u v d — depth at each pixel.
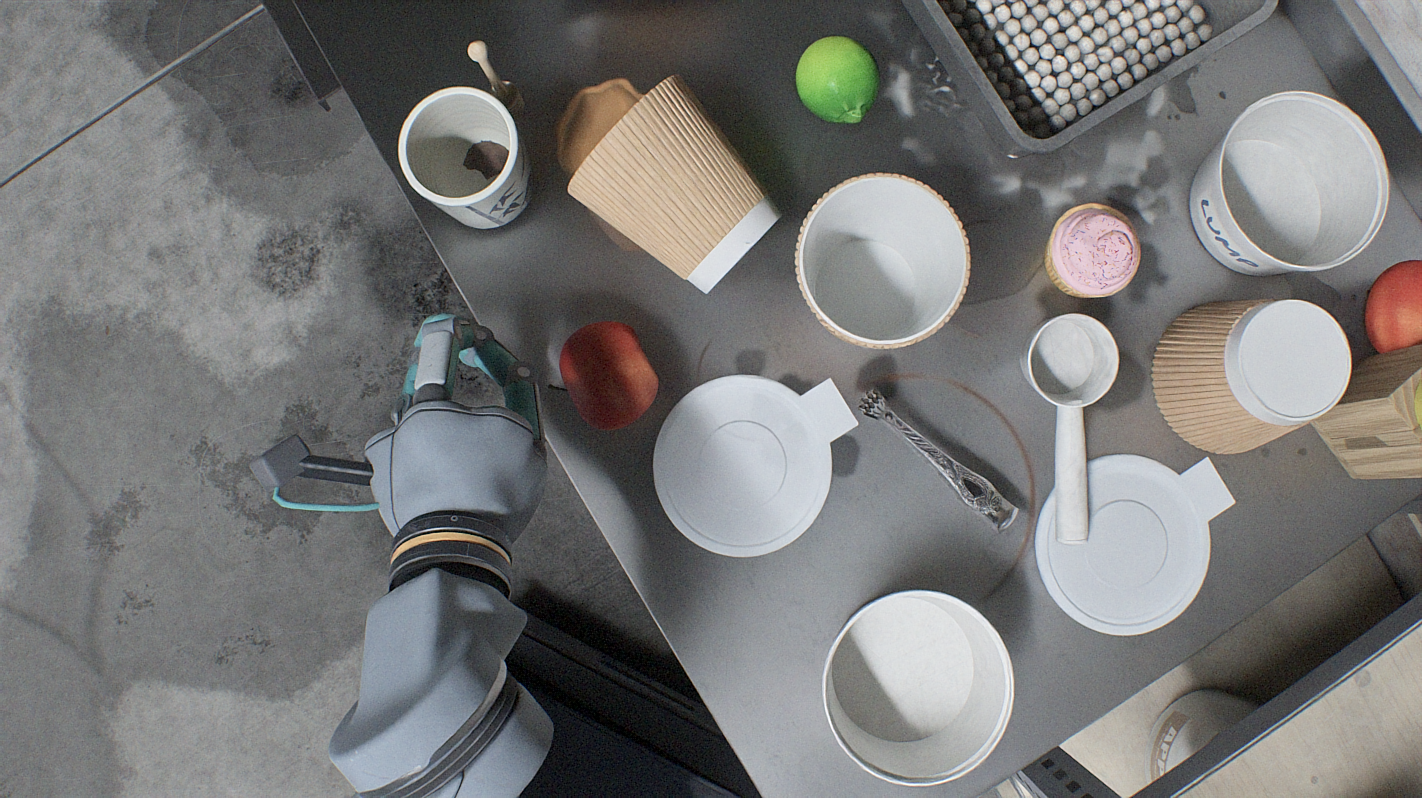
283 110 1.751
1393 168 0.796
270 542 1.695
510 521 0.586
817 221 0.709
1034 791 0.942
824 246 0.773
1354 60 0.771
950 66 0.792
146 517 1.701
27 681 1.682
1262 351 0.685
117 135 1.753
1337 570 1.162
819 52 0.766
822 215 0.710
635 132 0.714
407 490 0.573
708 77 0.818
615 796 1.402
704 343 0.802
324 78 0.875
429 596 0.523
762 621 0.785
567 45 0.822
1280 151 0.804
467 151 0.800
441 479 0.568
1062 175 0.808
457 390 1.709
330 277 1.727
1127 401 0.794
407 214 1.733
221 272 1.731
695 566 0.789
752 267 0.806
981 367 0.797
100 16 1.772
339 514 1.696
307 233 1.734
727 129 0.815
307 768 1.665
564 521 1.690
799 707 0.780
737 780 1.420
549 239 0.810
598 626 1.676
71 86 1.762
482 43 0.711
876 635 0.780
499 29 0.824
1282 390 0.682
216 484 1.703
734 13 0.822
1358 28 0.753
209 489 1.703
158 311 1.728
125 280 1.733
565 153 0.815
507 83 0.794
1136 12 0.804
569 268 0.808
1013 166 0.809
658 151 0.717
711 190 0.726
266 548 1.694
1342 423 0.746
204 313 1.726
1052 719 0.776
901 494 0.791
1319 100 0.736
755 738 0.778
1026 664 0.780
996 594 0.784
